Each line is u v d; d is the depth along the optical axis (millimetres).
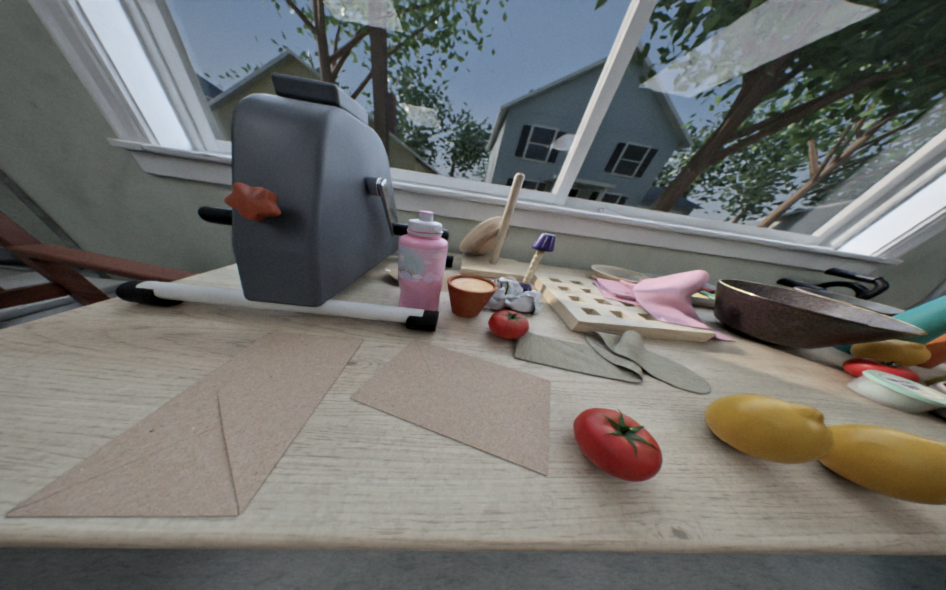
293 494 134
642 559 562
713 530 147
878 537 156
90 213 721
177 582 439
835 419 261
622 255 814
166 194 683
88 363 193
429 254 277
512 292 444
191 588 435
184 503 124
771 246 761
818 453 163
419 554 517
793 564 594
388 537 123
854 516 167
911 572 613
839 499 177
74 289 541
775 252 788
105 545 110
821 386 321
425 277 299
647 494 161
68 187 671
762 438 176
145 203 700
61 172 645
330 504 132
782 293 485
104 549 463
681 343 382
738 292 410
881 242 792
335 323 296
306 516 126
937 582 602
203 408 171
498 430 188
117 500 121
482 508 140
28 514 112
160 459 140
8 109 555
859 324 315
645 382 274
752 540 145
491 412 202
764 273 863
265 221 232
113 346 213
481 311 387
